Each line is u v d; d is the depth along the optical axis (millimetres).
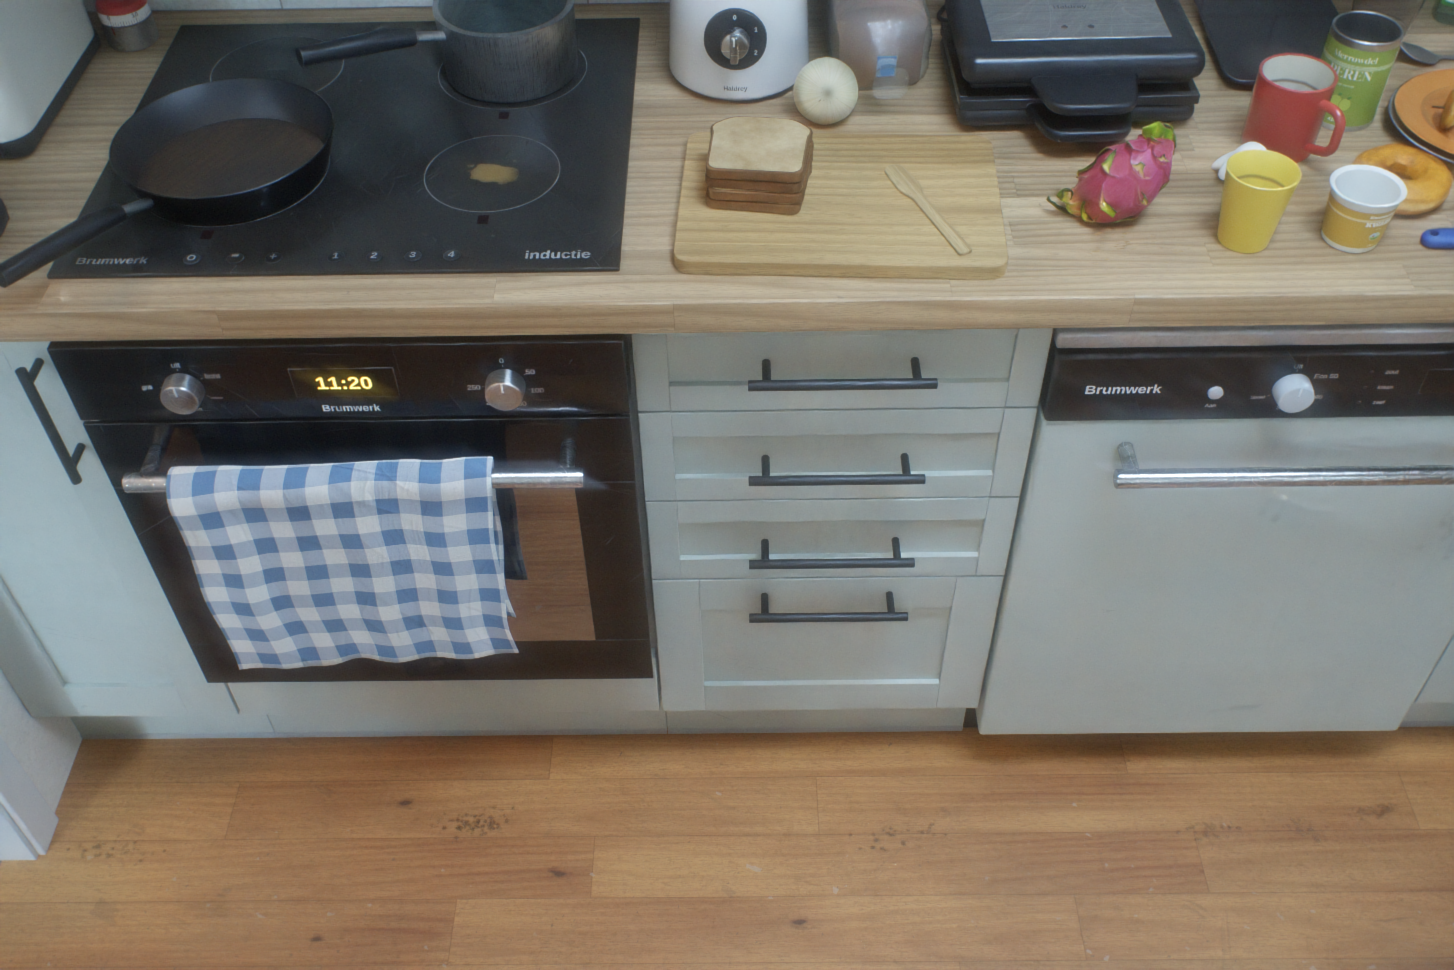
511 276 1431
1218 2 1762
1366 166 1428
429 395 1486
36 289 1430
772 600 1803
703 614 1836
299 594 1614
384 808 2055
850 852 1993
